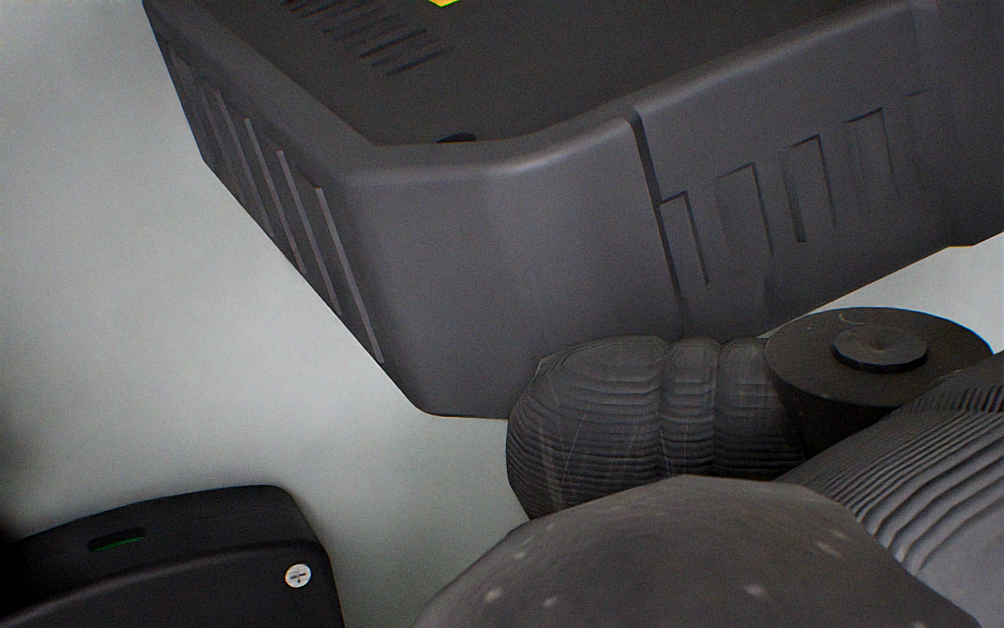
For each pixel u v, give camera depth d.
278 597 0.254
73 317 0.244
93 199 0.236
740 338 0.105
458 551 0.294
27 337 0.242
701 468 0.098
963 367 0.097
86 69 0.227
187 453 0.263
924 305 0.312
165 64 0.231
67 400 0.250
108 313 0.246
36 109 0.226
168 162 0.239
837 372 0.097
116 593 0.241
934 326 0.102
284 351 0.262
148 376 0.254
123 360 0.251
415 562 0.292
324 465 0.275
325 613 0.259
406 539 0.289
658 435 0.099
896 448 0.050
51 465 0.254
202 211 0.245
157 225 0.243
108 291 0.244
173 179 0.240
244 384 0.262
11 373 0.244
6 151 0.227
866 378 0.096
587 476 0.099
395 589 0.293
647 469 0.099
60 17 0.221
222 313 0.254
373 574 0.289
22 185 0.231
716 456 0.098
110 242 0.241
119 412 0.255
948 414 0.052
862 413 0.094
